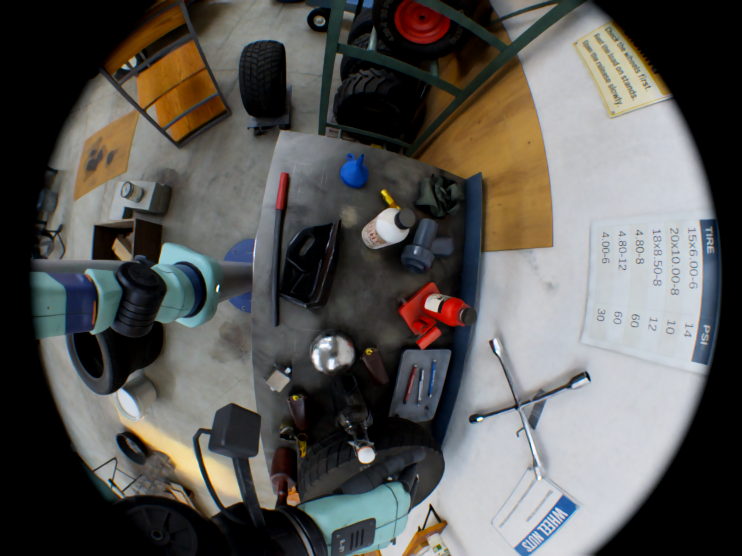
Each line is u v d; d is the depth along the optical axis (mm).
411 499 126
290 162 419
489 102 480
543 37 216
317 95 1186
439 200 507
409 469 157
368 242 443
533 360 356
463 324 398
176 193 935
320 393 472
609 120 164
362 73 668
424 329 451
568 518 122
